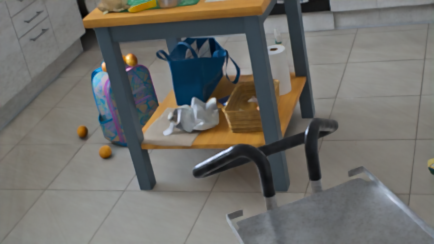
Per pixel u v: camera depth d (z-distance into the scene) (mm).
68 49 5184
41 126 4352
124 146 3900
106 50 3143
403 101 3770
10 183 3797
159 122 3526
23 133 4313
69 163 3868
